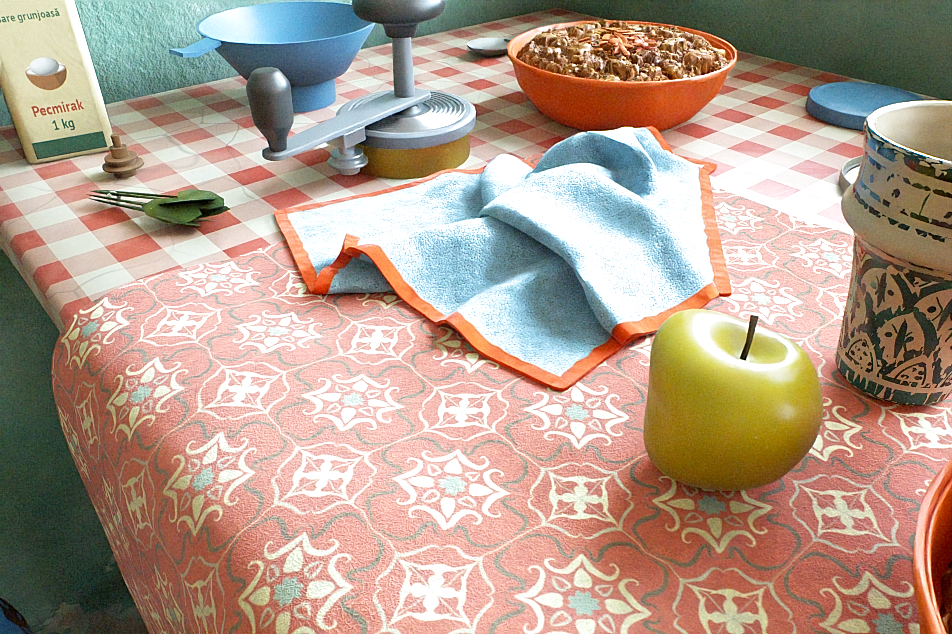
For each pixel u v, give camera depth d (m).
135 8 0.662
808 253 0.425
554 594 0.242
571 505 0.277
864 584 0.249
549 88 0.566
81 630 0.914
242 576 0.258
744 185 0.511
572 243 0.371
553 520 0.272
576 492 0.282
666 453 0.269
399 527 0.262
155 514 0.300
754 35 0.796
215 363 0.338
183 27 0.694
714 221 0.457
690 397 0.253
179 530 0.286
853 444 0.303
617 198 0.402
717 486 0.268
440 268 0.393
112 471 0.333
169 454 0.302
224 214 0.482
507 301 0.367
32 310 0.715
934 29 0.666
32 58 0.515
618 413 0.318
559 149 0.474
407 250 0.390
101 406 0.341
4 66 0.509
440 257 0.395
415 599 0.239
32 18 0.504
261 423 0.306
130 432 0.321
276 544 0.260
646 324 0.359
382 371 0.343
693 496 0.281
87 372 0.356
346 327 0.370
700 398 0.251
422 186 0.500
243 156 0.560
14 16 0.499
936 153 0.314
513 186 0.454
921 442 0.303
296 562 0.253
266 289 0.400
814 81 0.695
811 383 0.258
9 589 0.827
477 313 0.360
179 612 0.296
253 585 0.253
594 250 0.373
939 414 0.316
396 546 0.256
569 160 0.471
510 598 0.240
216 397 0.319
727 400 0.247
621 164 0.473
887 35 0.697
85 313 0.380
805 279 0.404
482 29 0.859
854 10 0.711
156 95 0.677
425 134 0.505
